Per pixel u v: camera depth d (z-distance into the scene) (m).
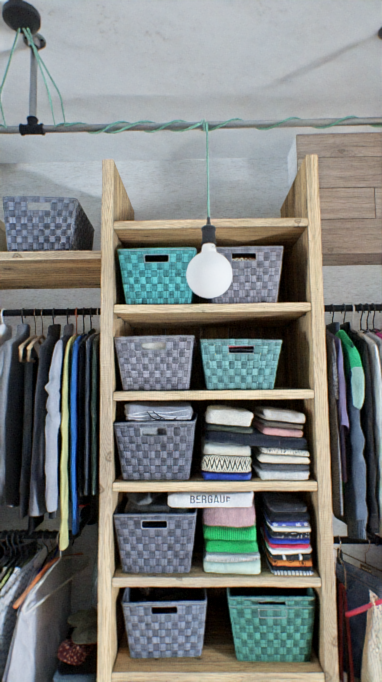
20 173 2.002
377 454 1.417
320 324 1.424
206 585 1.357
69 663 1.485
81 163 1.999
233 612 1.383
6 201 1.521
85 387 1.426
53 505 1.331
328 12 1.196
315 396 1.404
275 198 1.962
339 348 1.435
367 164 1.771
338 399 1.421
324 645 1.334
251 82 1.476
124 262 1.471
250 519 1.382
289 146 1.888
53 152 1.917
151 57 1.356
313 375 1.418
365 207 1.754
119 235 1.539
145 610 1.399
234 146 1.883
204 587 1.498
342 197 1.760
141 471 1.419
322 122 1.228
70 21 1.217
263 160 1.980
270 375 1.436
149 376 1.444
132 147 1.882
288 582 1.353
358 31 1.263
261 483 1.382
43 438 1.430
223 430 1.431
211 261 1.134
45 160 1.986
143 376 1.446
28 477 1.547
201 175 1.980
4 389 1.432
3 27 1.235
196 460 1.757
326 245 1.743
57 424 1.350
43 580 1.504
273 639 1.379
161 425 1.410
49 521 1.854
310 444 1.468
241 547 1.377
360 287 1.915
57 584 1.680
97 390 1.449
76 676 1.484
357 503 1.386
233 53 1.343
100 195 1.983
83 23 1.224
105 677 1.339
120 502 1.519
